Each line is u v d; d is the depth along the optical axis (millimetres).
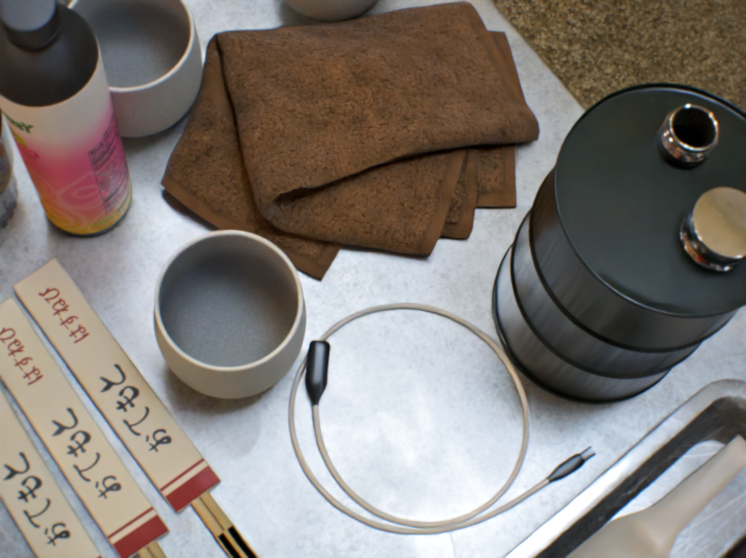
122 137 726
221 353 676
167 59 731
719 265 551
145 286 696
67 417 662
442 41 739
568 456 685
